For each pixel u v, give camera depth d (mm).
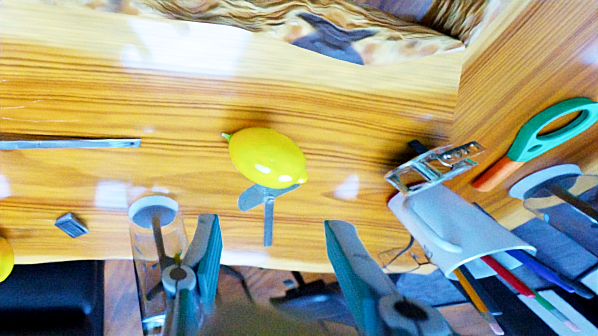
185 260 162
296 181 279
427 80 291
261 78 283
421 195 381
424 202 375
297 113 313
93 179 371
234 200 410
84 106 297
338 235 147
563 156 374
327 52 269
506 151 364
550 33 263
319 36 262
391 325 102
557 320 1805
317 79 286
